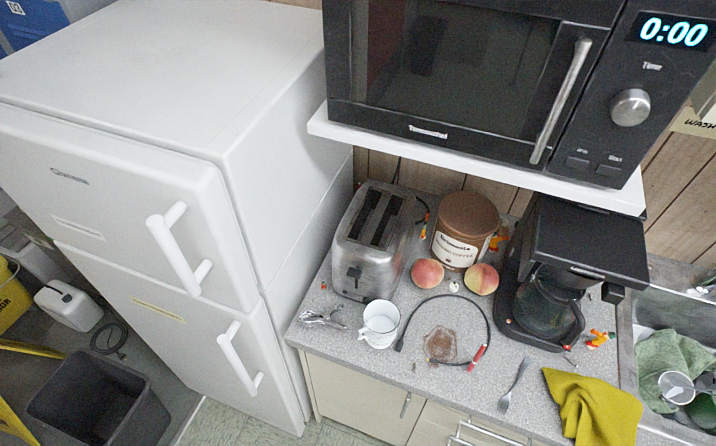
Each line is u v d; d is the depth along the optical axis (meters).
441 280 1.024
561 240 0.748
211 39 0.804
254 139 0.633
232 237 0.653
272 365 1.022
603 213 0.782
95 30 0.829
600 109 0.517
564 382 0.848
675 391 0.961
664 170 0.946
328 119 0.698
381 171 1.291
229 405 1.648
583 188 0.614
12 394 1.741
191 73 0.717
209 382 1.453
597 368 0.912
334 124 0.717
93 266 0.957
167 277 0.820
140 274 0.883
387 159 1.245
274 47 0.782
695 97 0.602
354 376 1.096
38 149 0.622
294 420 1.414
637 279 0.693
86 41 0.797
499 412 0.850
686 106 0.833
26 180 0.728
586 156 0.570
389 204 1.012
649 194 1.004
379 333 0.863
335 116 0.688
